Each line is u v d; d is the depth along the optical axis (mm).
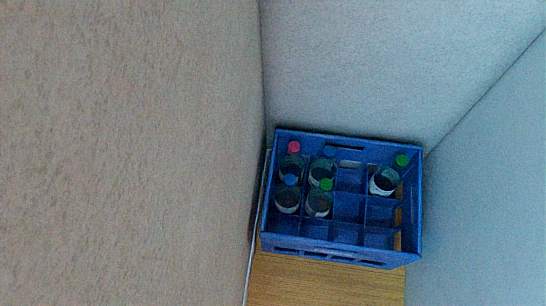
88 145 186
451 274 898
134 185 247
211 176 475
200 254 471
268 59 849
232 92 542
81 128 178
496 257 714
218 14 407
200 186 424
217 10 400
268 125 1151
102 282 219
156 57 255
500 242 708
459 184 921
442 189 1022
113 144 211
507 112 744
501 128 760
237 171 690
